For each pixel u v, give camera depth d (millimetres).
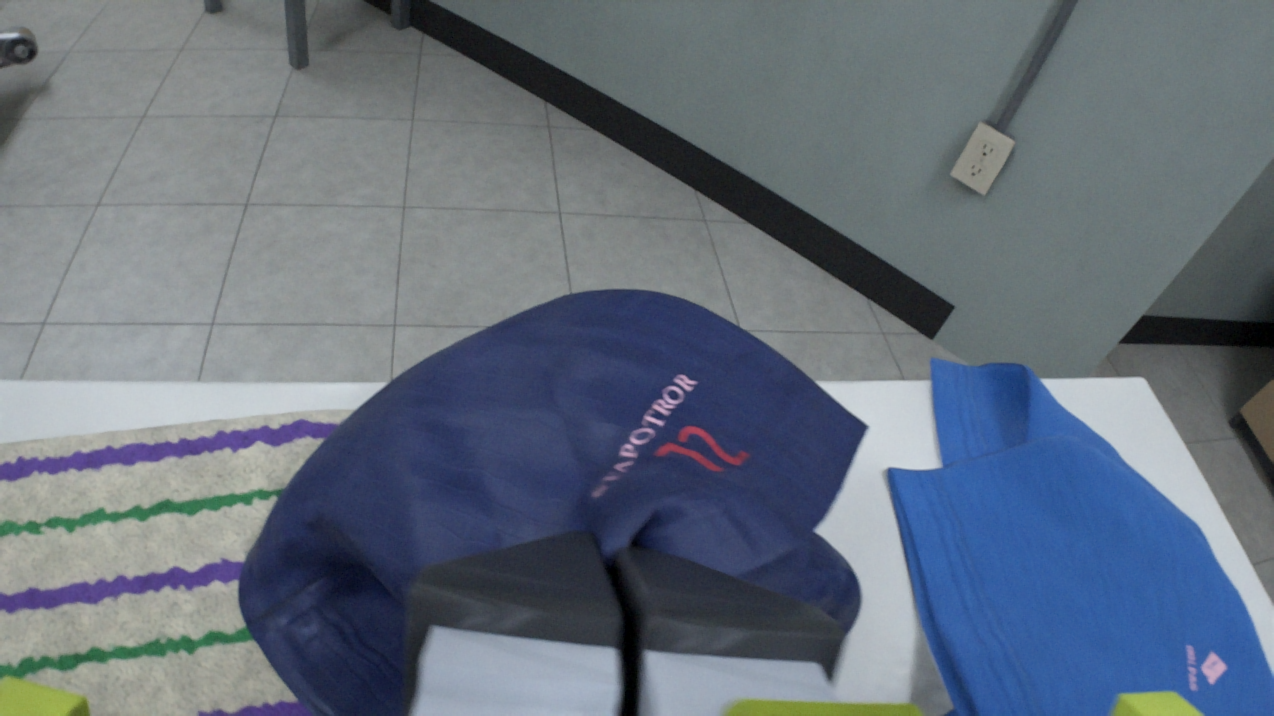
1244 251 1430
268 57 1648
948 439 285
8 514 178
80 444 195
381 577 163
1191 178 1007
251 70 1601
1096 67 1012
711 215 1576
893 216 1376
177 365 1065
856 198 1403
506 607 87
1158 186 1047
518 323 202
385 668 183
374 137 1519
